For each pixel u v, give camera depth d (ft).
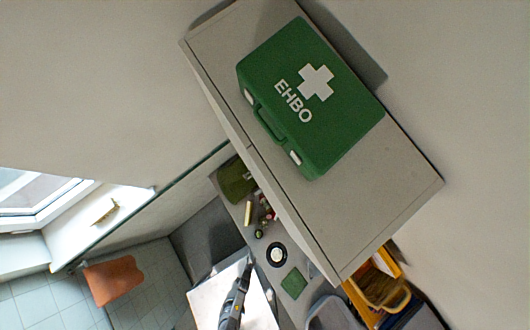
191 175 4.450
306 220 1.295
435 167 1.377
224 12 1.633
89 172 2.323
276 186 1.347
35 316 3.020
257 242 4.921
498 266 1.368
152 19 1.503
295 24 1.271
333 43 1.578
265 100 1.163
